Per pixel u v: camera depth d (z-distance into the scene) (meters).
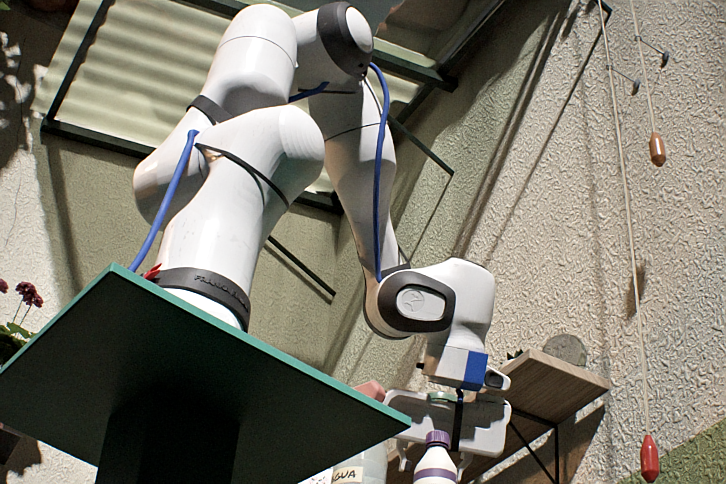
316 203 3.260
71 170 2.882
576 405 1.776
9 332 2.283
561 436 1.828
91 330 0.950
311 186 3.269
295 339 2.974
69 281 2.690
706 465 1.461
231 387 1.002
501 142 2.503
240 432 1.068
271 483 1.151
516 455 1.933
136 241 2.871
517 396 1.766
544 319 2.034
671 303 1.692
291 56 1.398
